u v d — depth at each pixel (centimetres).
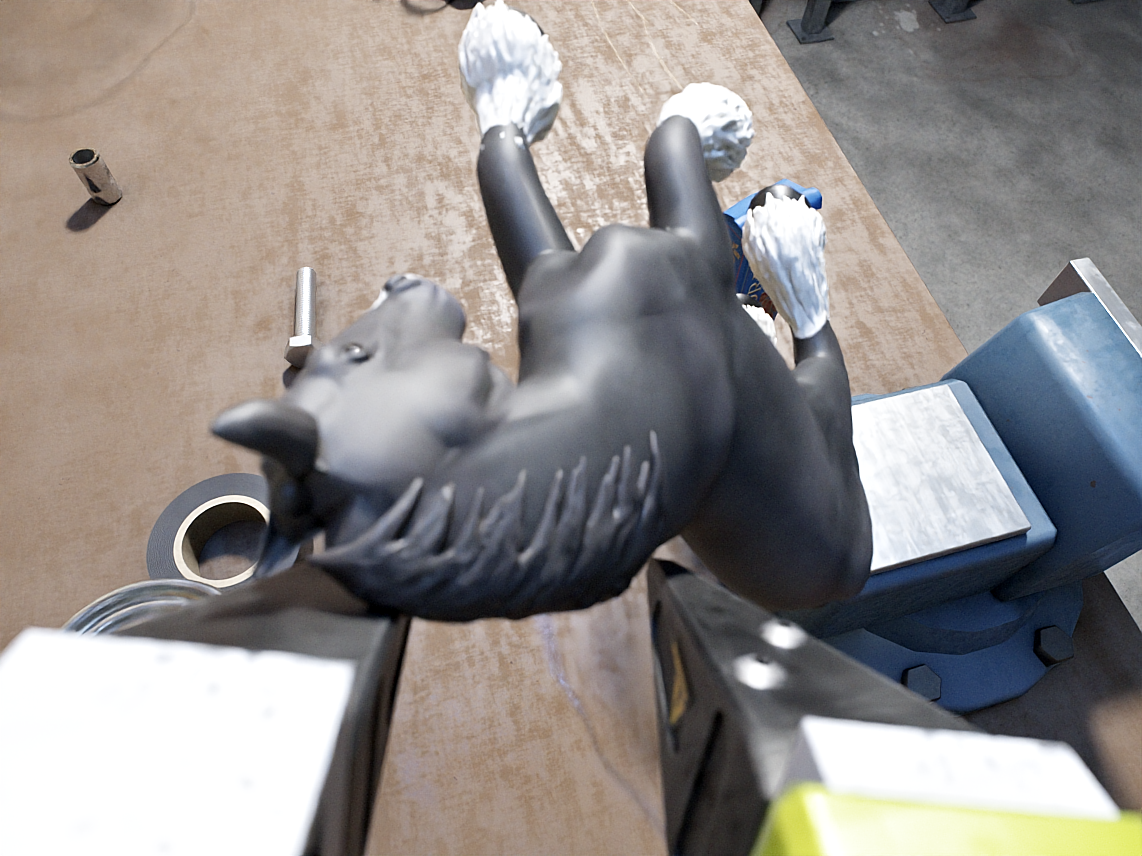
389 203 45.5
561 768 31.2
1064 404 27.7
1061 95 191.4
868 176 174.9
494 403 9.9
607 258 11.5
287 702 5.5
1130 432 26.4
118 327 40.5
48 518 35.3
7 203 44.3
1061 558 27.8
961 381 30.5
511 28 14.3
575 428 10.1
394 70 51.3
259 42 52.1
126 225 43.9
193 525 33.7
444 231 44.7
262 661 5.8
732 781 7.6
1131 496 25.9
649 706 32.5
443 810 30.3
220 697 5.4
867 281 44.2
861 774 5.9
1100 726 32.8
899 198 171.9
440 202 45.7
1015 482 28.4
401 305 11.1
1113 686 33.7
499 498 9.3
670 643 10.6
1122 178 178.0
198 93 49.4
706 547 14.3
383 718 8.7
